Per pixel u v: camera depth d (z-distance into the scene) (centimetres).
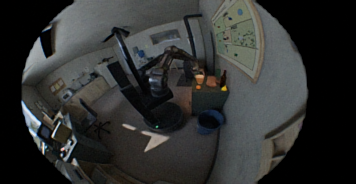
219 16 29.7
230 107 62.7
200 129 77.9
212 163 44.7
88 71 238.1
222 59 81.1
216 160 42.1
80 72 203.0
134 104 65.5
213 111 82.6
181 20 161.2
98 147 59.1
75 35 47.9
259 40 10.5
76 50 112.5
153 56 315.6
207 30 105.5
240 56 35.2
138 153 77.8
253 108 26.5
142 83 69.1
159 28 206.9
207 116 93.5
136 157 71.6
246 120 30.7
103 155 53.4
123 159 67.1
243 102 39.3
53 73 84.9
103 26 81.6
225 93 70.5
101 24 69.1
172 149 78.7
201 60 265.0
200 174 35.6
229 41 42.7
